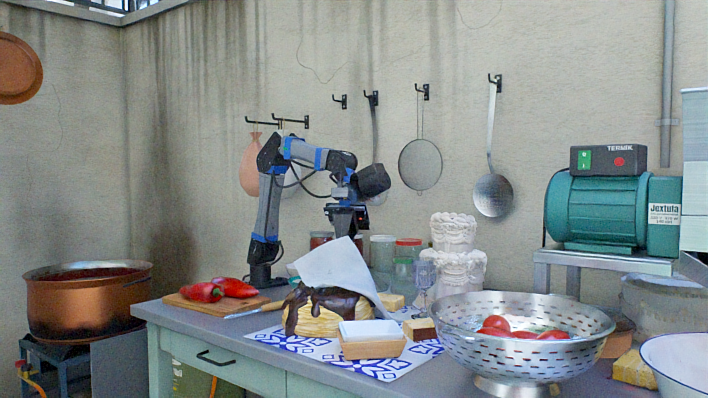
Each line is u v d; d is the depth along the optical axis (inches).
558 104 52.91
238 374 43.41
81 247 104.27
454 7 59.86
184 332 45.69
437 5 61.26
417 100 62.15
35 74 96.07
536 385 29.26
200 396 76.24
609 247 36.94
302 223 77.79
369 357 36.17
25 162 95.85
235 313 47.00
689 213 32.88
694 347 29.54
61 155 100.72
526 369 27.67
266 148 56.15
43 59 97.64
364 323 39.00
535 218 55.06
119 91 109.30
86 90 104.00
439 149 62.10
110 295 82.86
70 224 102.49
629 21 48.40
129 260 99.19
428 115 62.81
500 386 30.63
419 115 63.63
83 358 80.46
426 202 63.64
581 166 37.87
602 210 36.83
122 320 84.48
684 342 29.54
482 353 28.44
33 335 82.94
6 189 93.62
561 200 38.48
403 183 65.69
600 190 37.30
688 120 31.70
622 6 48.71
